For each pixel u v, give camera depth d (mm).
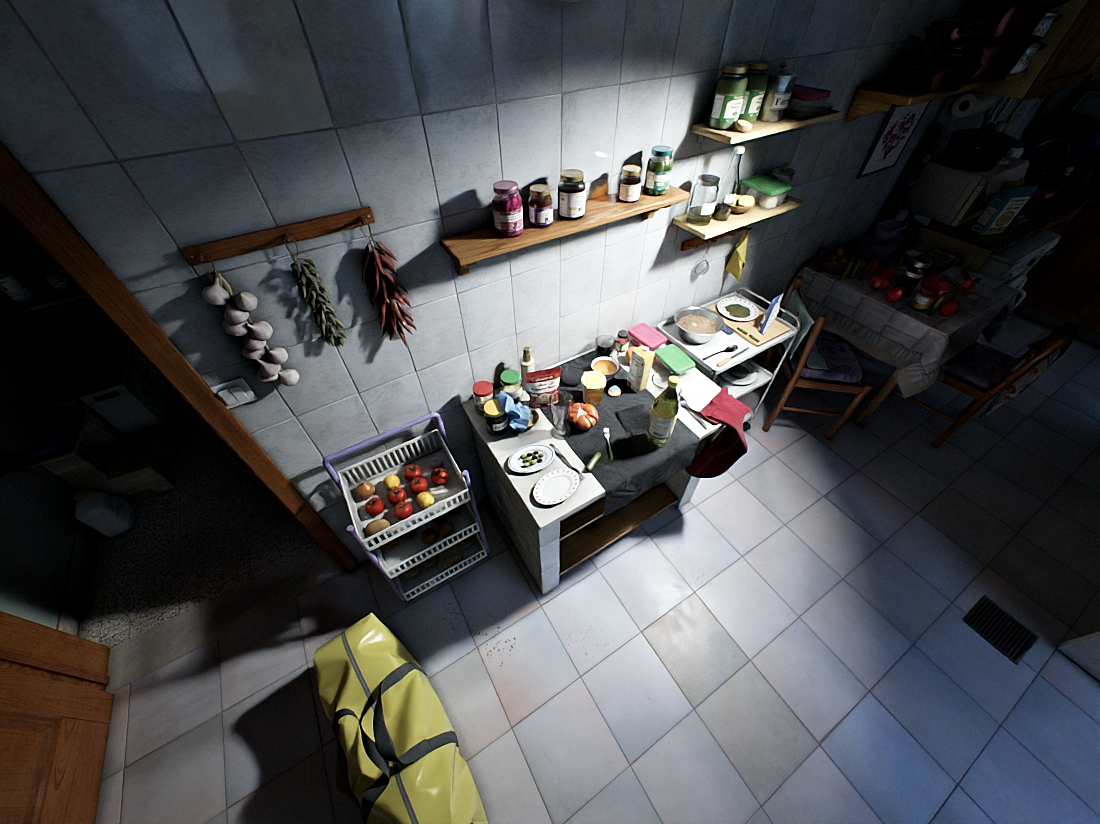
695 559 2028
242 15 769
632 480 1460
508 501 1746
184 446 2551
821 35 1498
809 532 2114
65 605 1845
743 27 1316
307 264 1065
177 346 1047
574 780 1488
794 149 1806
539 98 1130
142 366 2487
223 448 2536
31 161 746
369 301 1234
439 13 912
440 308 1376
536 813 1432
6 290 2170
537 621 1847
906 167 2417
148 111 782
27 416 2100
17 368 2170
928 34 1534
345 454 1552
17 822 1227
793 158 1840
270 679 1711
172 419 2527
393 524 1530
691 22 1219
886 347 2254
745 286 2181
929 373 2101
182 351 1060
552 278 1546
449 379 1591
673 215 1671
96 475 2101
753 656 1743
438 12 911
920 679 1680
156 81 764
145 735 1592
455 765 1426
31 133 727
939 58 1624
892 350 2232
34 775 1313
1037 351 1998
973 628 1800
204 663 1754
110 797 1474
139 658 1770
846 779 1479
